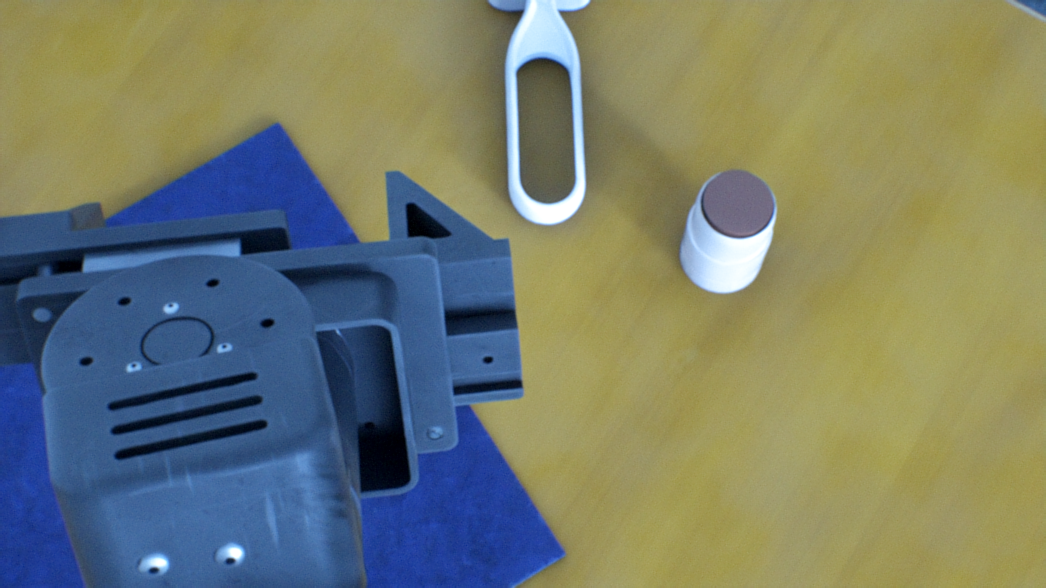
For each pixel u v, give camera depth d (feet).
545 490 3.023
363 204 3.171
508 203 3.181
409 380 1.836
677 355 3.105
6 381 2.999
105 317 1.474
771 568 2.995
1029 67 3.300
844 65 3.288
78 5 3.273
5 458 2.977
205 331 1.455
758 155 3.226
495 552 2.977
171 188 3.157
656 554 2.996
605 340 3.109
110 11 3.271
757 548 3.005
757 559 2.999
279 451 1.332
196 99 3.222
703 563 2.994
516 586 2.971
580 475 3.033
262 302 1.473
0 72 3.226
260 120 3.214
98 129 3.198
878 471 3.053
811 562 3.001
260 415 1.351
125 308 1.479
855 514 3.028
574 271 3.146
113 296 1.490
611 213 3.182
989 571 3.006
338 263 1.743
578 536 3.001
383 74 3.250
